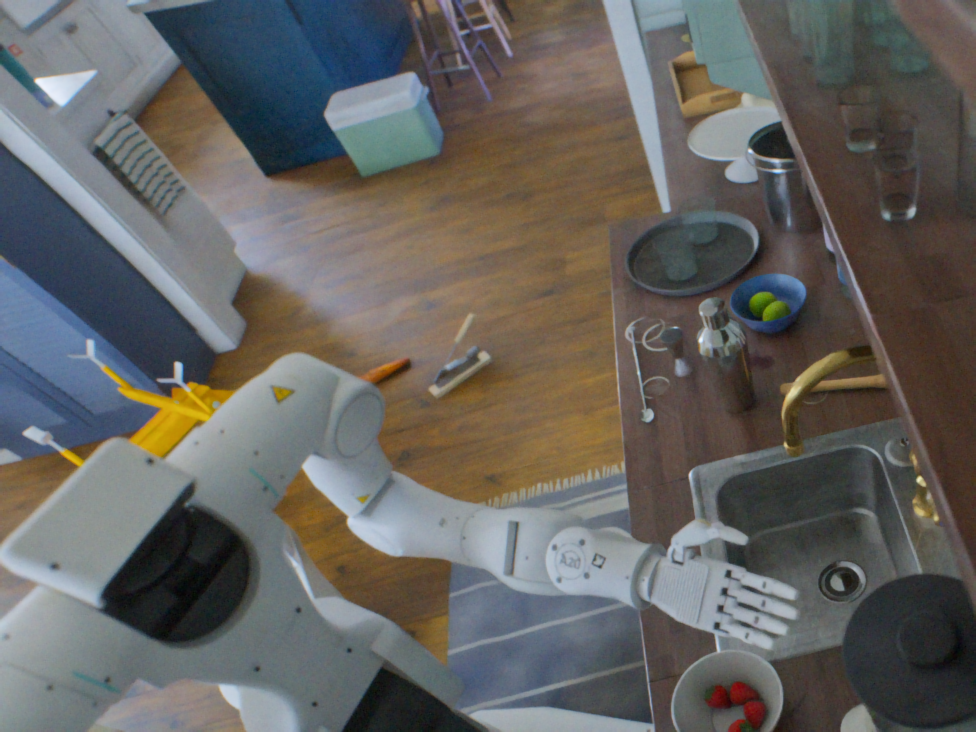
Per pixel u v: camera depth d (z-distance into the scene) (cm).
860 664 66.3
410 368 284.3
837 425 132.5
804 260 158.7
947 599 69.4
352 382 73.2
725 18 141.1
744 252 160.7
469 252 326.3
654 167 300.3
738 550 132.6
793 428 97.6
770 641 81.2
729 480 127.3
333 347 295.9
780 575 135.2
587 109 398.7
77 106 252.7
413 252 330.6
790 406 94.4
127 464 52.0
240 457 62.4
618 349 146.2
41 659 50.6
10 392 246.8
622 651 211.9
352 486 84.6
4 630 50.5
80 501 49.5
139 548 52.9
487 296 306.4
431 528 90.4
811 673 107.5
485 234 333.6
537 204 344.6
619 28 251.0
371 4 435.8
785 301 148.9
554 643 213.9
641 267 159.9
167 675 59.4
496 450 257.0
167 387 266.9
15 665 49.7
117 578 51.9
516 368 279.7
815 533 139.7
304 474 256.4
